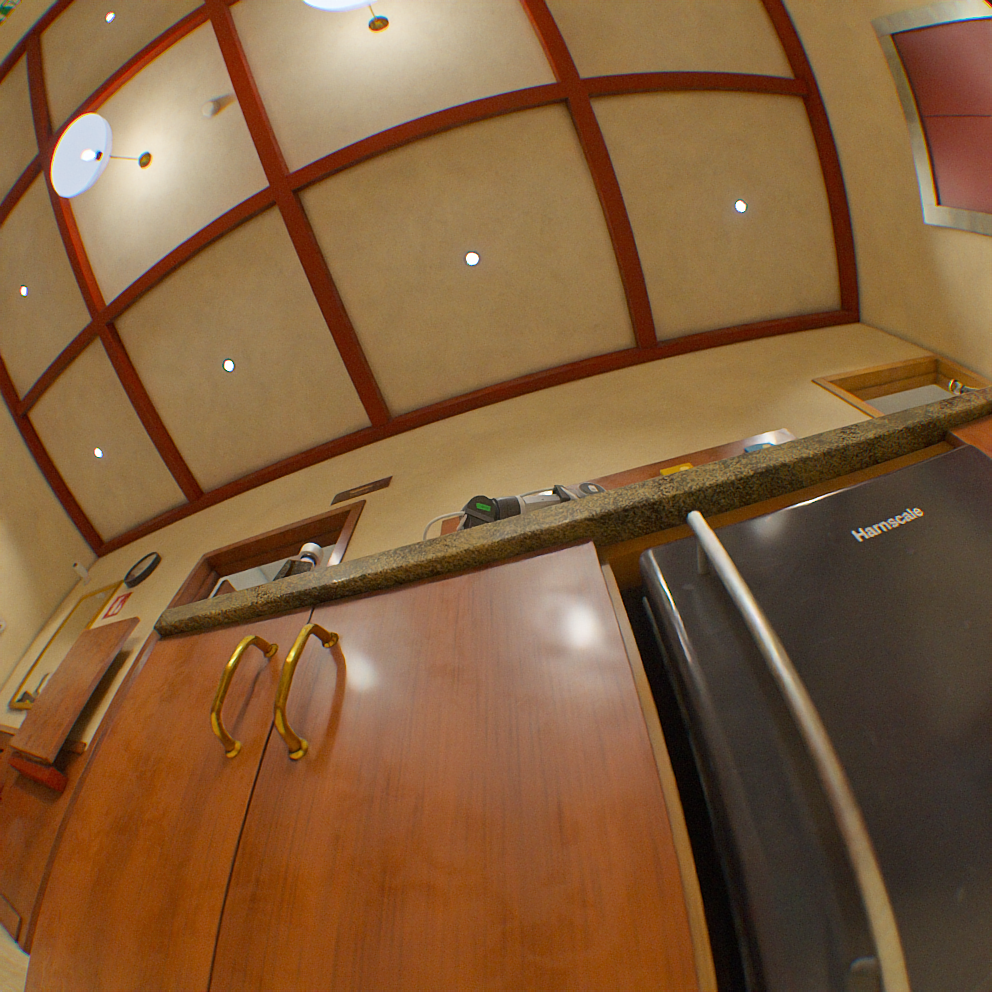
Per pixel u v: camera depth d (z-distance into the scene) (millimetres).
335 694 367
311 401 2413
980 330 974
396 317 2160
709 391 1689
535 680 320
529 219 1869
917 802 120
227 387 2331
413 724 319
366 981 156
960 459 277
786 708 207
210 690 416
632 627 520
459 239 1931
